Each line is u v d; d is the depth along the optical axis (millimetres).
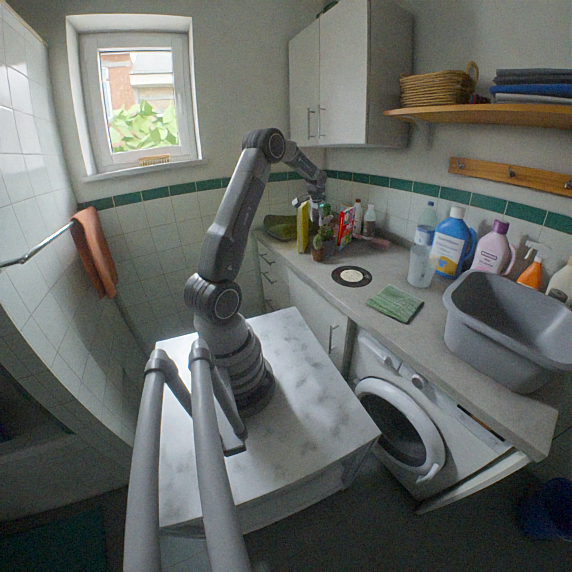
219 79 980
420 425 554
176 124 1100
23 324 351
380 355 678
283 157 512
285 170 1414
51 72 539
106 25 633
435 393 533
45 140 550
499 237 653
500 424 326
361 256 1057
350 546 557
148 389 142
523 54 472
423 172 968
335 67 829
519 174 612
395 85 812
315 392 573
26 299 385
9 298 324
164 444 406
